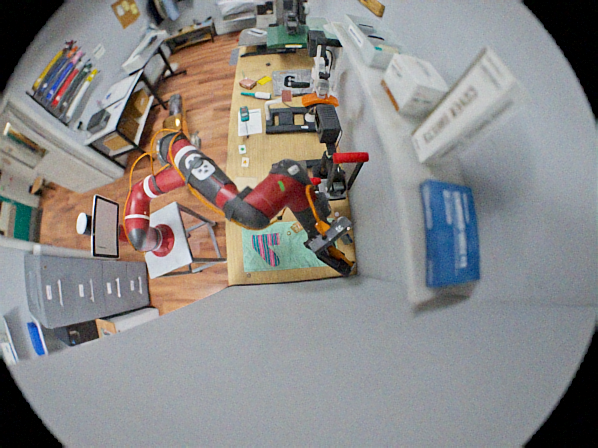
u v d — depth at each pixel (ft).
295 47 3.295
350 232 3.295
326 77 2.028
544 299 0.302
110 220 1.948
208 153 6.415
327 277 3.158
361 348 0.684
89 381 0.232
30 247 1.657
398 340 0.674
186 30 6.417
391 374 0.449
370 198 2.546
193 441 0.199
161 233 3.149
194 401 0.358
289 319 1.223
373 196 2.444
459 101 0.508
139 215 2.284
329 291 2.108
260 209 1.362
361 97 2.261
